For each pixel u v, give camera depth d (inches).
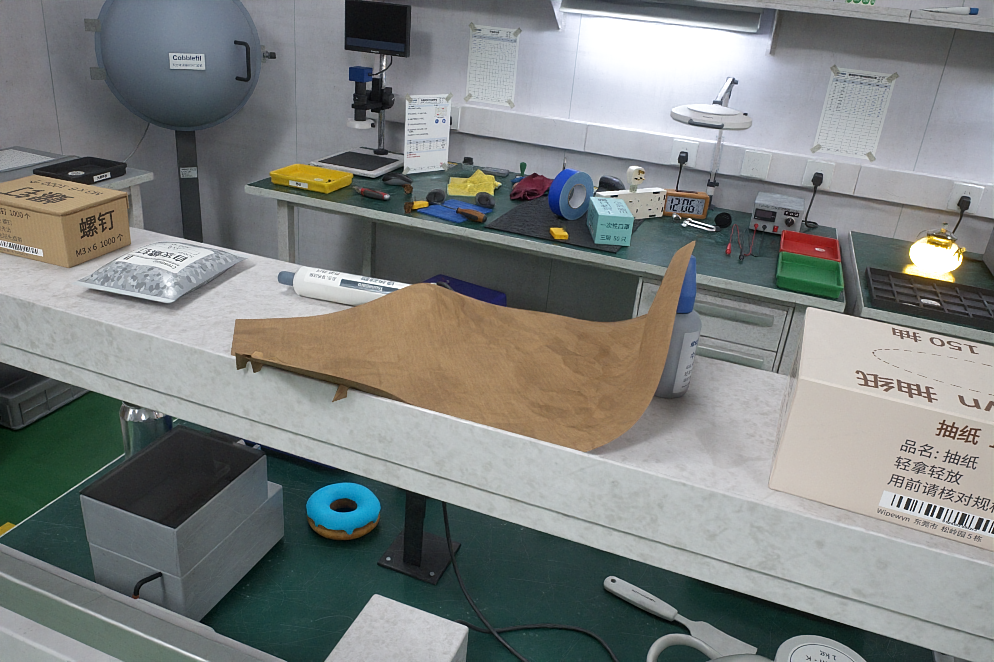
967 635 14.29
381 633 30.28
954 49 90.72
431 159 109.03
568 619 35.70
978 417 15.54
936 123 94.16
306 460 44.81
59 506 39.72
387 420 17.13
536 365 22.38
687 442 19.36
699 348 85.58
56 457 91.28
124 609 22.99
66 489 86.16
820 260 84.28
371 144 122.56
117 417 100.06
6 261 26.21
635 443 19.12
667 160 105.74
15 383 104.36
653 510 15.54
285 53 122.08
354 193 97.47
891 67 93.71
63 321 19.75
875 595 14.49
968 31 89.57
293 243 102.38
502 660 33.24
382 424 17.22
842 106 97.13
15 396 93.50
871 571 14.34
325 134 124.83
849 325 19.45
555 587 37.52
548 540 40.63
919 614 14.31
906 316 74.83
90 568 36.00
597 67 106.06
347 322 23.47
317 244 133.18
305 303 25.11
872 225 100.97
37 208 25.53
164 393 19.61
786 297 78.28
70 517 39.04
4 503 83.10
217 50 102.67
